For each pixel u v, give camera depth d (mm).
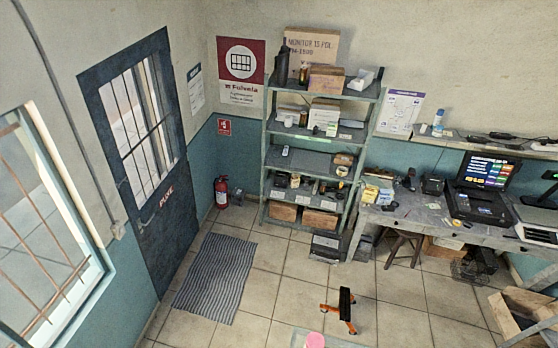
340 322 2693
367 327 2661
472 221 2523
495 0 2071
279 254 3222
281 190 3250
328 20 2384
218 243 3315
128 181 1989
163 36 2080
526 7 2072
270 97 2918
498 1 2071
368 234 3223
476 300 2863
